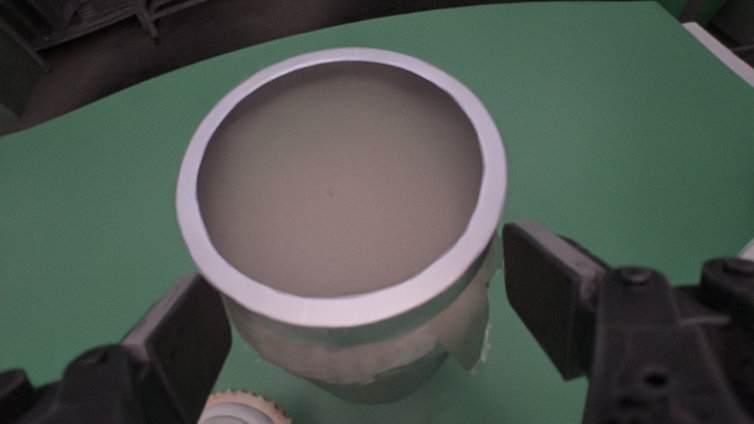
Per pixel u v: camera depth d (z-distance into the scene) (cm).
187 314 7.8
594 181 27.9
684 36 37.8
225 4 167.3
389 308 6.8
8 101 136.2
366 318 6.8
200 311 8.5
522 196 27.5
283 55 36.0
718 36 135.0
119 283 25.4
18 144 33.5
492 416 20.7
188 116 32.8
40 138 33.6
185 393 6.9
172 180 29.5
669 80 33.7
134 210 28.3
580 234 25.9
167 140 31.6
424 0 158.5
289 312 6.9
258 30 153.1
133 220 27.9
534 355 22.2
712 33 137.0
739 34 123.9
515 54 35.0
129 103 34.6
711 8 109.1
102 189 29.6
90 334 23.4
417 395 21.5
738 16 126.7
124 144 31.9
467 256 7.2
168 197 28.8
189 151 8.7
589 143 29.7
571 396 20.8
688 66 35.0
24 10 140.9
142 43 158.7
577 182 27.9
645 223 26.0
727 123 30.8
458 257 7.2
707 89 33.2
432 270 7.1
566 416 20.2
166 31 161.1
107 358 5.4
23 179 30.9
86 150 32.0
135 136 32.2
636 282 5.2
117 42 162.7
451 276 7.1
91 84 147.8
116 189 29.5
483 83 33.1
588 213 26.6
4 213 29.0
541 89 32.7
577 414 20.2
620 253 25.0
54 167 31.4
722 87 33.4
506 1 158.3
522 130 30.4
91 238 27.3
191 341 7.7
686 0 108.5
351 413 21.2
